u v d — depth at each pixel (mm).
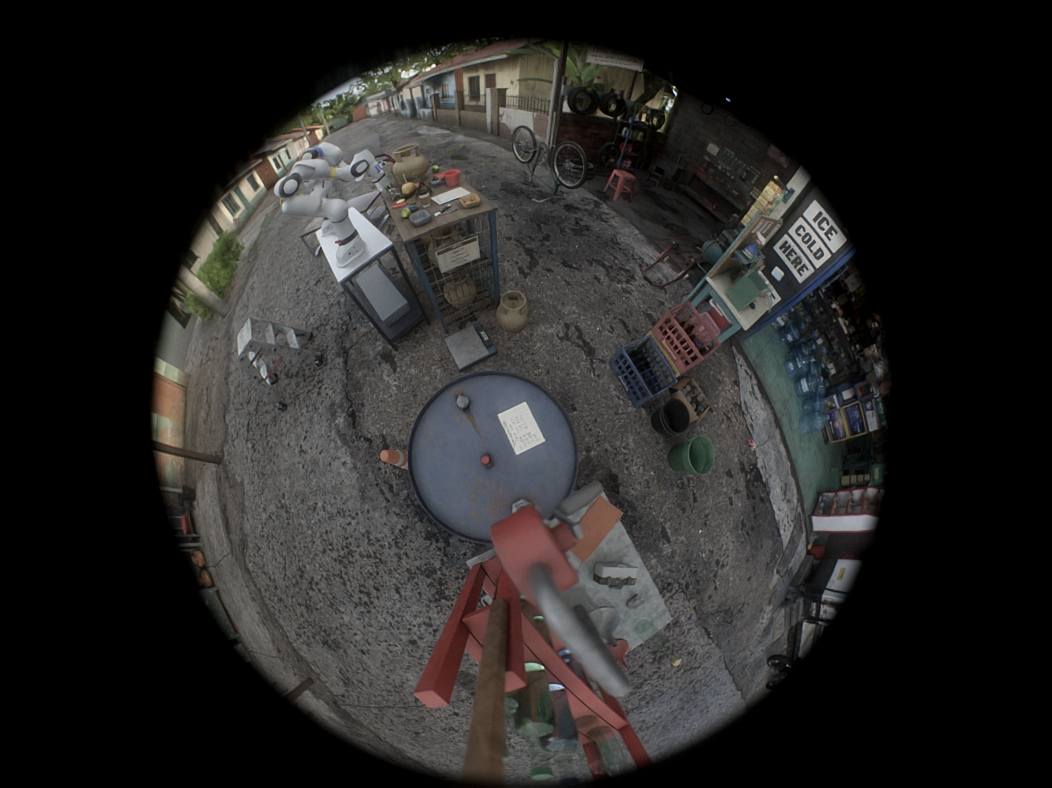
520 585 228
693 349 1325
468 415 803
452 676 223
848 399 1230
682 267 2253
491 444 782
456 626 356
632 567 705
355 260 986
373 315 1703
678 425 1613
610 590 750
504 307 1576
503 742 73
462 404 789
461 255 1213
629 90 1243
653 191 2888
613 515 824
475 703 125
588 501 437
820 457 1720
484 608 403
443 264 1205
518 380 841
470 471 757
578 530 291
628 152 2504
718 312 1594
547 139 2273
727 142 1360
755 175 1453
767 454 1697
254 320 1086
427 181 1103
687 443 1440
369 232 1056
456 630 342
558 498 747
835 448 1779
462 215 964
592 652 142
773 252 1058
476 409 809
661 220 2547
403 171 941
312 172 416
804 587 1002
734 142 1236
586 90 1262
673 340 1455
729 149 1457
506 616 328
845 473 1608
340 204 649
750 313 1126
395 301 1624
